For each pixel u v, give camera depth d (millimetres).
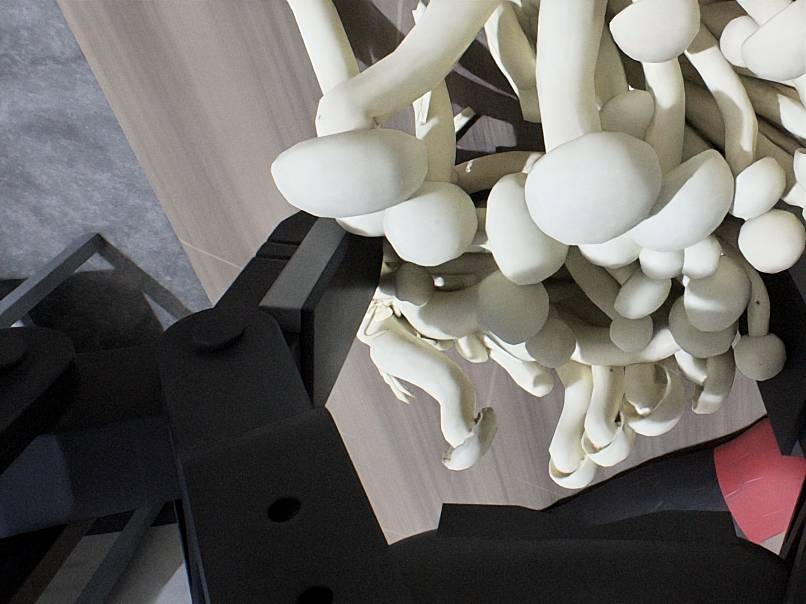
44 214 1075
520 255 91
